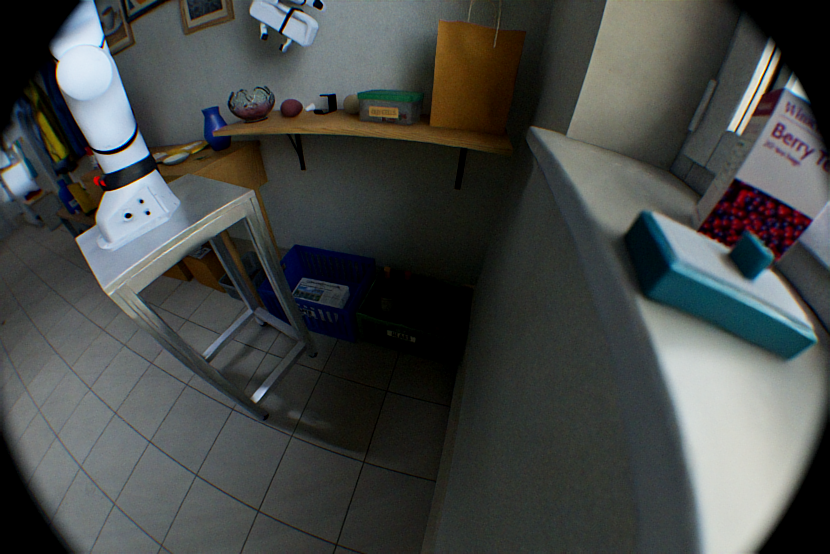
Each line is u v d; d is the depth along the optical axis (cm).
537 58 56.0
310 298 126.6
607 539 11.0
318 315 109.4
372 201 105.7
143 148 38.3
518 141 74.9
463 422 72.6
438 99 57.4
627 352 9.7
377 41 61.9
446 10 52.4
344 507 72.3
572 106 33.4
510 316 52.5
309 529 65.8
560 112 38.9
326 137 88.8
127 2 48.7
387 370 111.1
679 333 8.8
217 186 57.5
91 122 26.3
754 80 13.9
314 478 78.1
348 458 84.4
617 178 23.2
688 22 17.6
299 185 107.5
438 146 83.0
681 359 7.9
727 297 8.0
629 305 10.3
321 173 100.9
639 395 8.2
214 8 55.2
